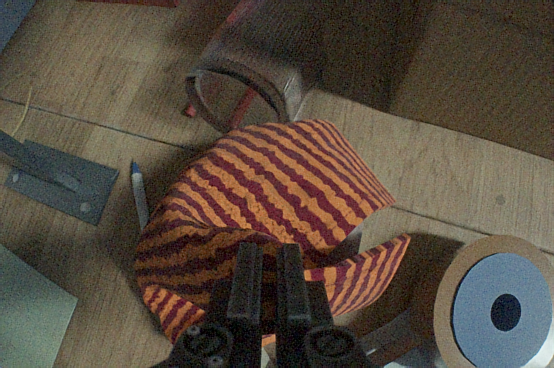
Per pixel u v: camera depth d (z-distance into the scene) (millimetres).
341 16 320
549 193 257
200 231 144
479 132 267
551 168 263
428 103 254
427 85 234
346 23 317
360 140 280
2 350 240
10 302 252
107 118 301
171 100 302
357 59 304
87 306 252
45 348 240
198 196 174
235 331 76
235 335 77
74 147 295
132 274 258
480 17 162
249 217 173
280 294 85
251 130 208
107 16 342
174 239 149
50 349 240
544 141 243
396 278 247
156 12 337
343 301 154
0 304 252
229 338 71
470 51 189
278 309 79
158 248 168
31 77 326
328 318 86
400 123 283
